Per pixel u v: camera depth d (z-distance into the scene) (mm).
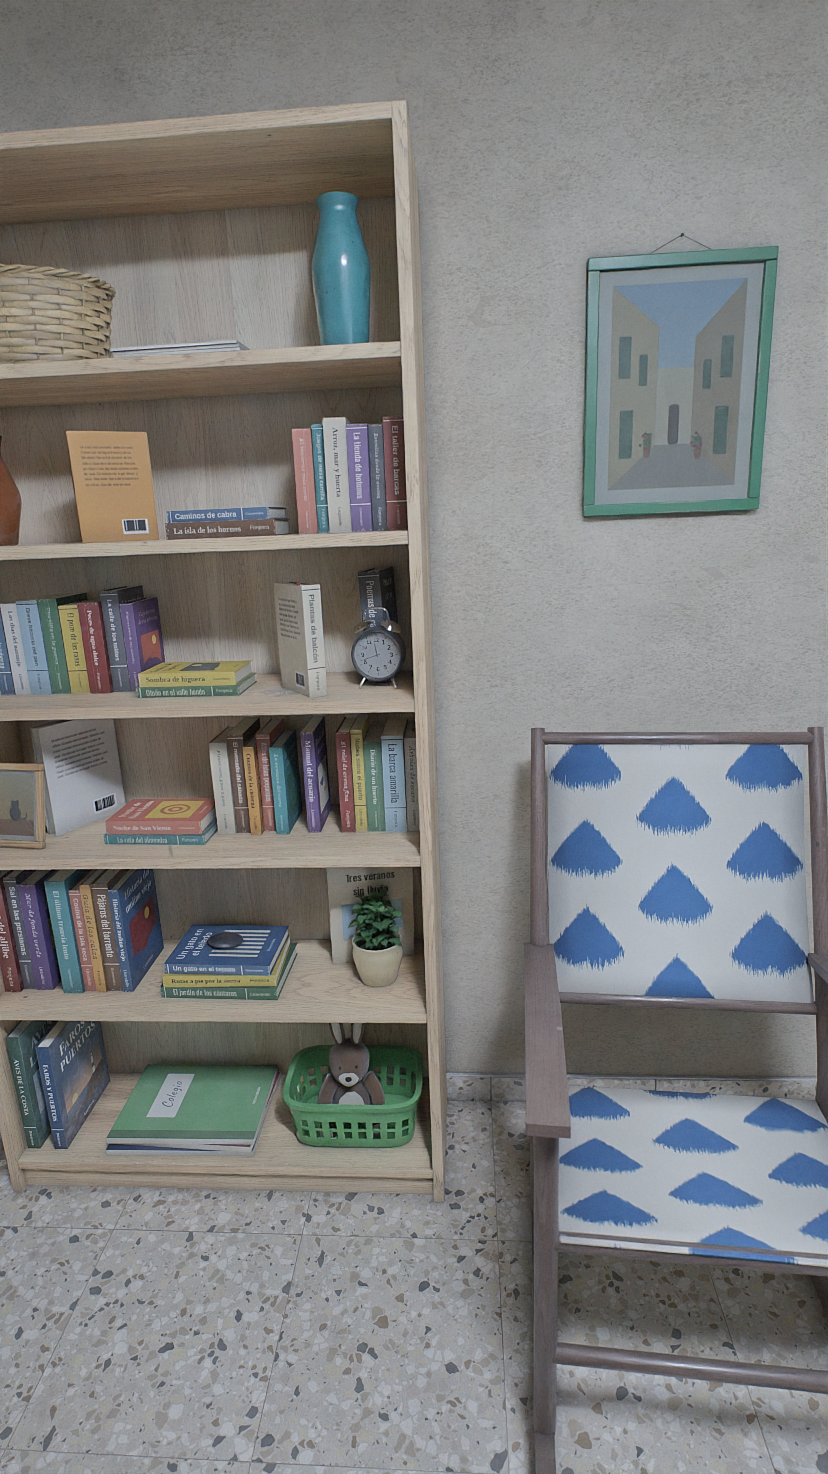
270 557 1613
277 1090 1895
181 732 1728
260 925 1762
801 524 1547
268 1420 1269
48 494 1610
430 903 1475
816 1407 1256
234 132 1166
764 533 1556
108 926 1623
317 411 1531
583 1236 1091
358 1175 1661
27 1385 1336
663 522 1563
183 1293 1486
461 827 1766
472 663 1665
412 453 1264
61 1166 1709
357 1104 1740
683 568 1584
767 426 1504
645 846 1520
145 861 1497
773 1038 1855
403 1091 1850
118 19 1400
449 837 1775
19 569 1656
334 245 1284
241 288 1482
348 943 1716
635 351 1477
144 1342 1399
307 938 1844
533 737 1541
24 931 1647
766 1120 1383
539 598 1619
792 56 1347
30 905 1627
